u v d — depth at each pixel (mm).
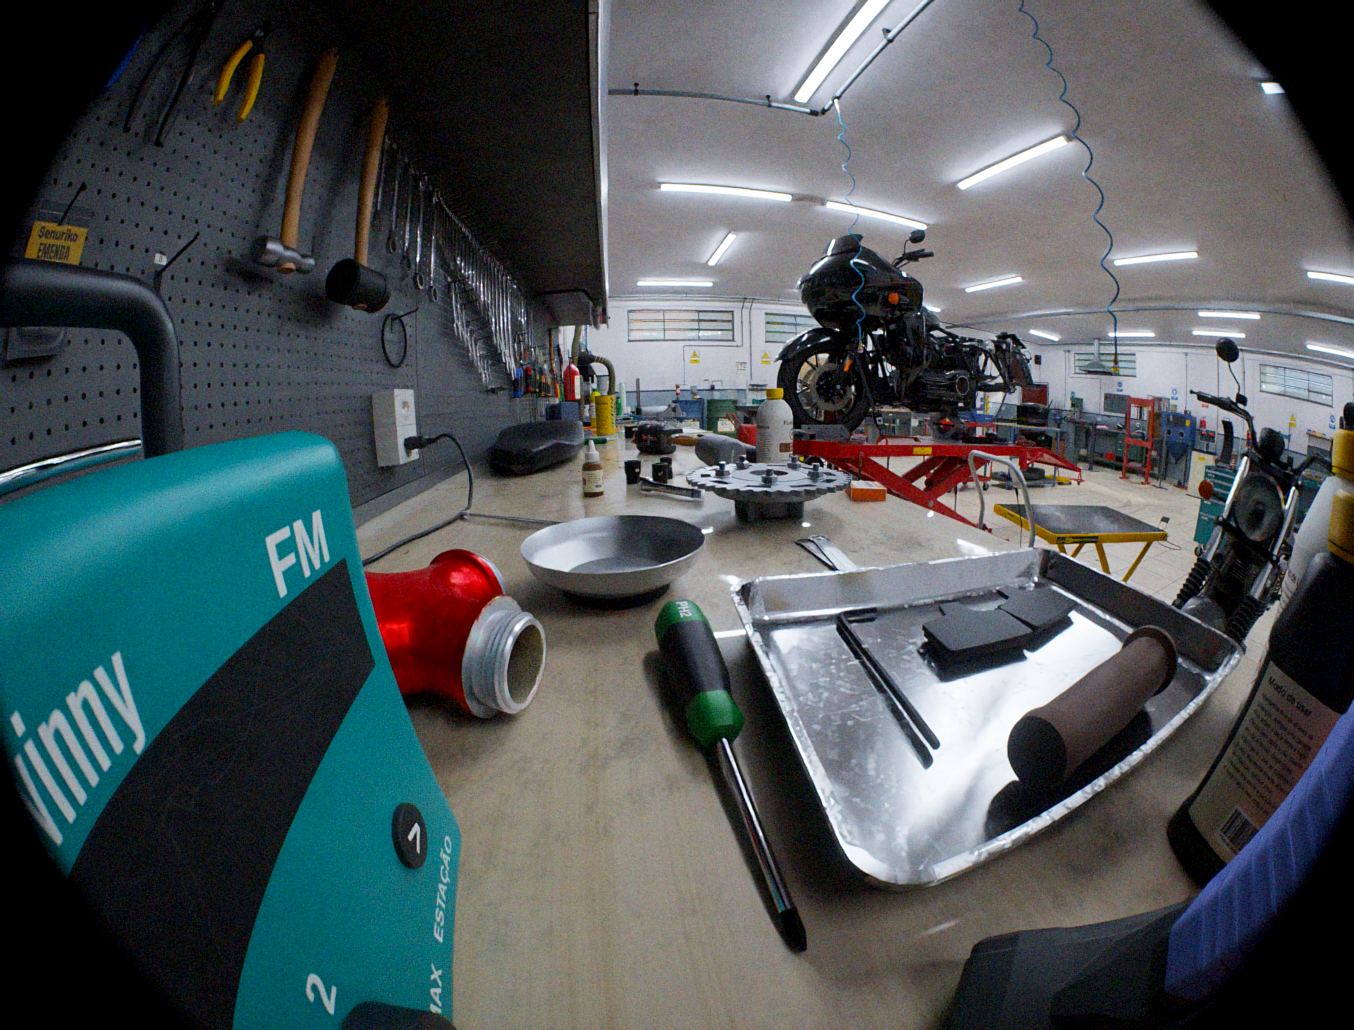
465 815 134
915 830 121
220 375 254
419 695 206
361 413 556
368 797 66
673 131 2348
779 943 87
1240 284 1641
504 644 179
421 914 64
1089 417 7836
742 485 503
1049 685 183
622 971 79
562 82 515
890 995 61
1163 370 5413
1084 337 7042
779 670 237
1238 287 1722
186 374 205
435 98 470
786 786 156
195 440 227
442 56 366
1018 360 2742
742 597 286
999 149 1908
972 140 1918
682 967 81
